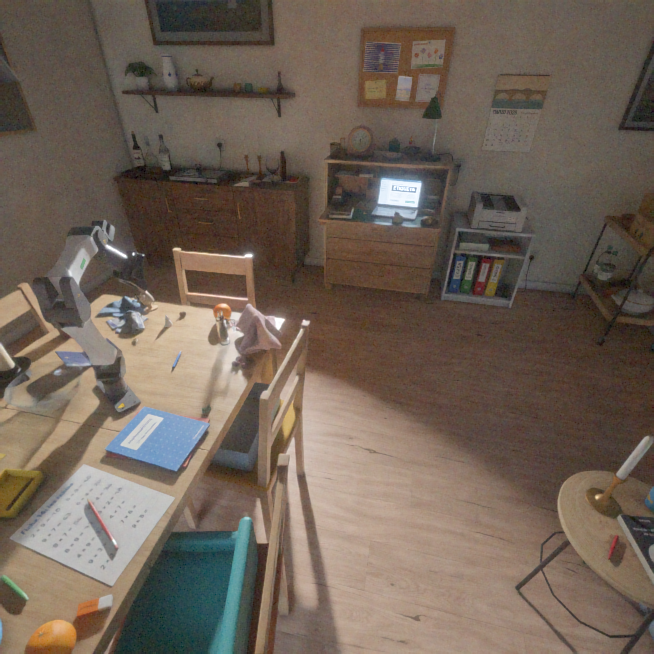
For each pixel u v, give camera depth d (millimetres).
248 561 925
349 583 1472
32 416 1174
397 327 2908
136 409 1201
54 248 2947
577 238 3111
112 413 1186
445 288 3176
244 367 1354
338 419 2151
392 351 2664
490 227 2823
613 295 2722
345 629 1352
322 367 2518
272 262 3364
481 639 1332
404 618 1381
